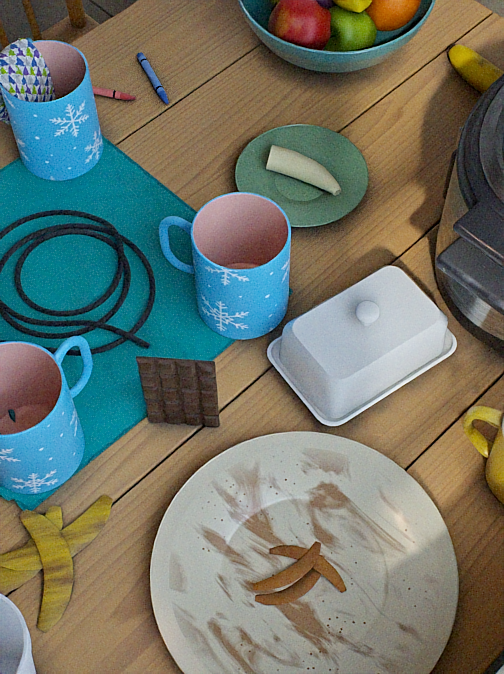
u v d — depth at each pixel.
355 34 1.195
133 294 1.076
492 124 0.940
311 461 0.953
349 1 1.176
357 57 1.158
